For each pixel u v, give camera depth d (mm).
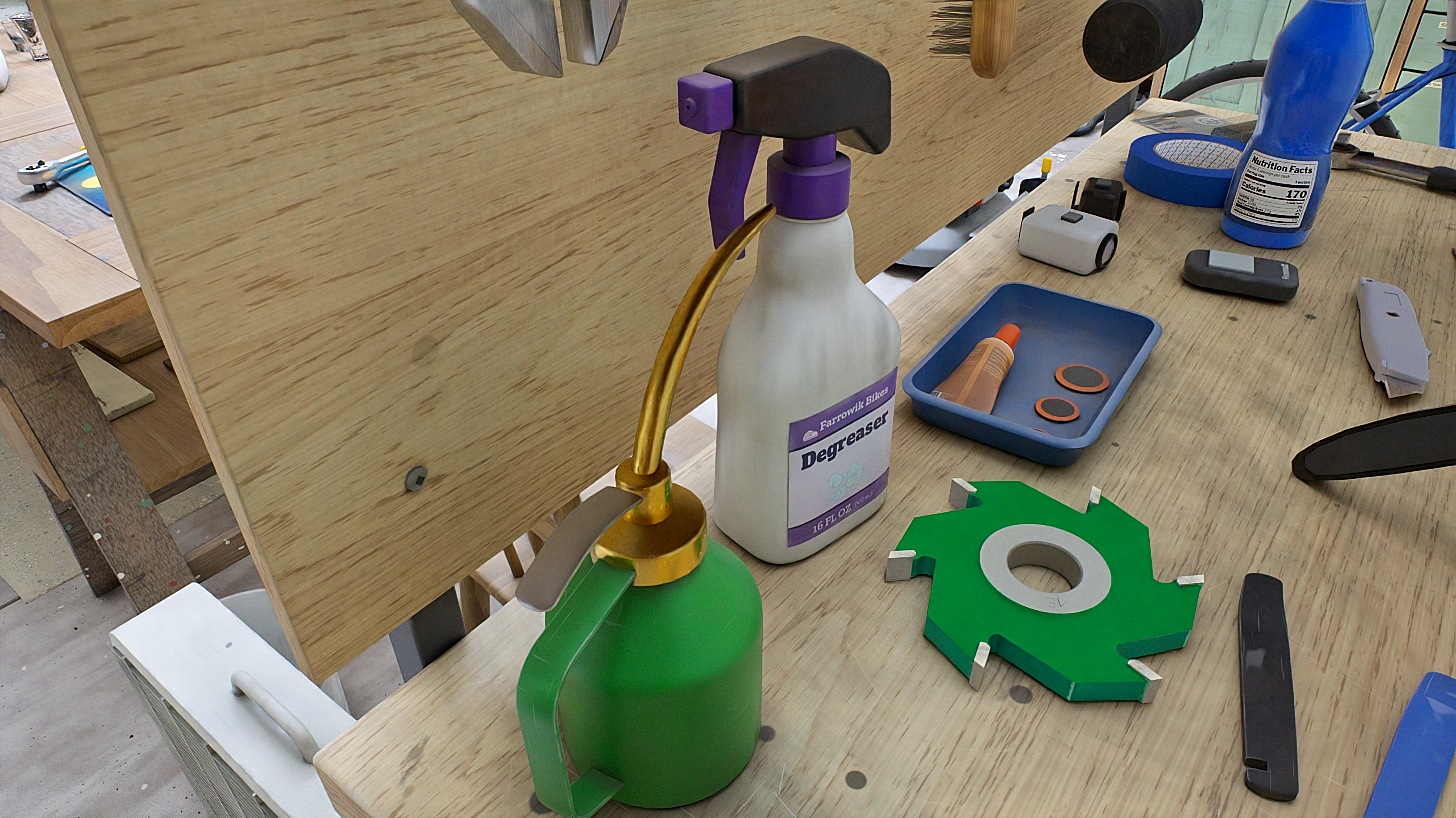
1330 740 352
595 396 407
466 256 322
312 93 258
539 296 358
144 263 238
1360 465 446
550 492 405
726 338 401
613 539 293
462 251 320
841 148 506
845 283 383
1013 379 567
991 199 2746
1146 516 462
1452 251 710
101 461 1304
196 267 248
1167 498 473
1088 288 667
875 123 363
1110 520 440
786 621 410
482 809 337
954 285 675
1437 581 420
